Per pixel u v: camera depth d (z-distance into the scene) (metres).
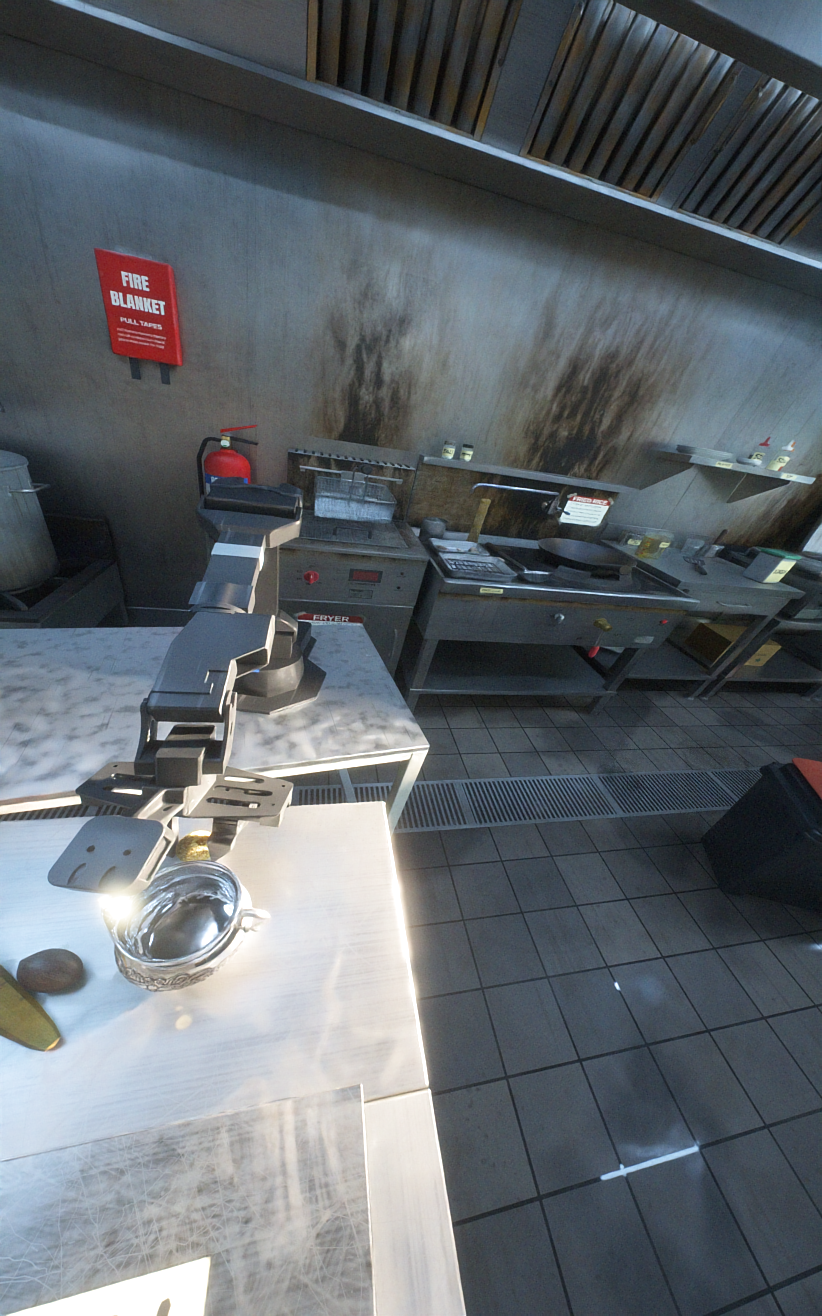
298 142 1.111
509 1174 0.697
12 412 1.392
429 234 1.268
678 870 1.266
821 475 2.051
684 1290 0.626
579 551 1.761
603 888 1.176
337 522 1.557
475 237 1.288
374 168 1.162
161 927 0.338
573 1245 0.645
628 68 0.959
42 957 0.295
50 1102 0.254
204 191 1.141
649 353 1.577
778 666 2.328
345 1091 0.273
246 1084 0.273
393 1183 0.247
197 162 1.106
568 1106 0.780
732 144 1.083
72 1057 0.271
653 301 1.470
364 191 1.188
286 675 0.730
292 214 1.196
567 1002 0.924
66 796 0.532
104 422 1.450
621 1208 0.684
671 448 1.839
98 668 0.745
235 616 0.354
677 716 2.029
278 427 1.544
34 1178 0.226
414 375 1.504
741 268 1.419
